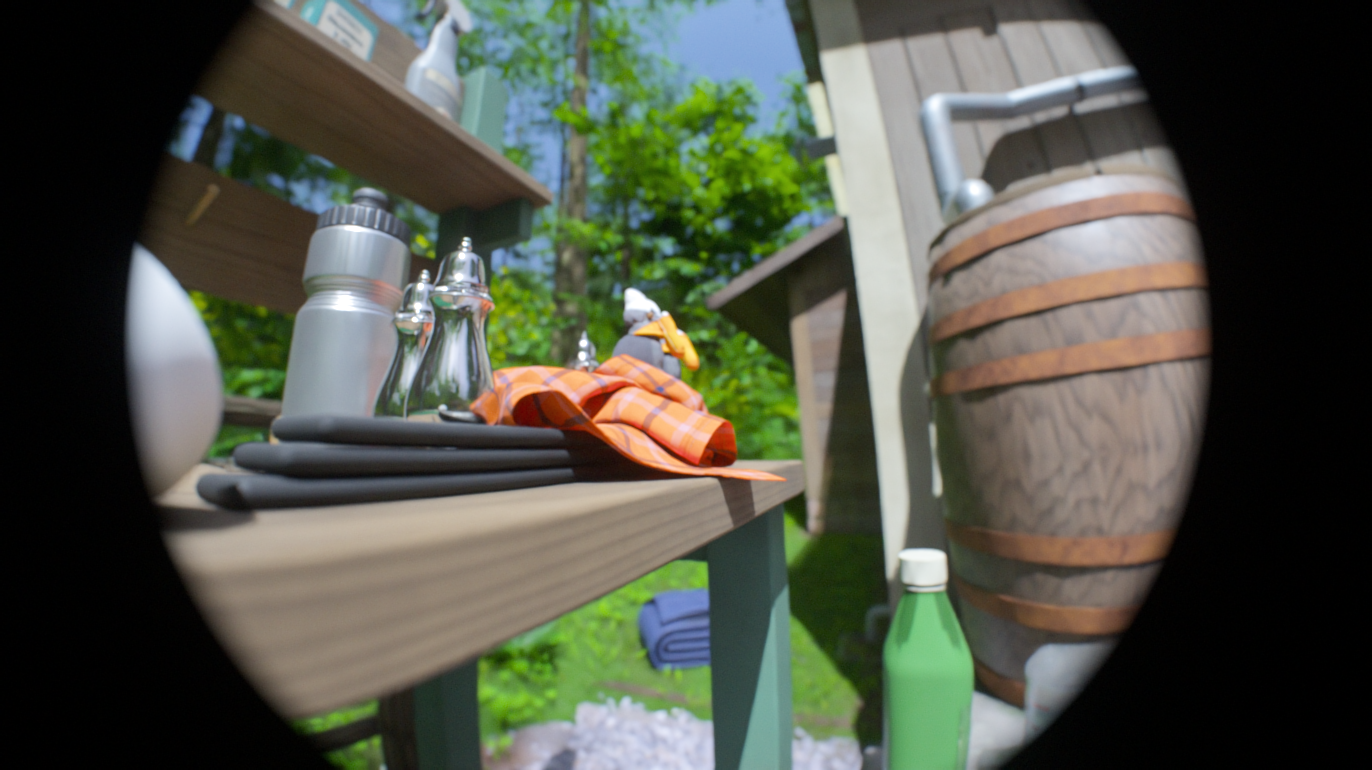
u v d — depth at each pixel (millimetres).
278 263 444
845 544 3735
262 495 96
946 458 781
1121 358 542
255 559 59
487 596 96
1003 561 641
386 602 76
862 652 1698
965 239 770
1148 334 530
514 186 607
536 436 193
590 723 1318
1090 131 1195
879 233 1418
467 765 509
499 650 1699
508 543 104
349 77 399
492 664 1578
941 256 831
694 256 16879
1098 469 538
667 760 1111
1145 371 524
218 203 390
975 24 1397
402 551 80
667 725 1308
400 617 78
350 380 285
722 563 404
